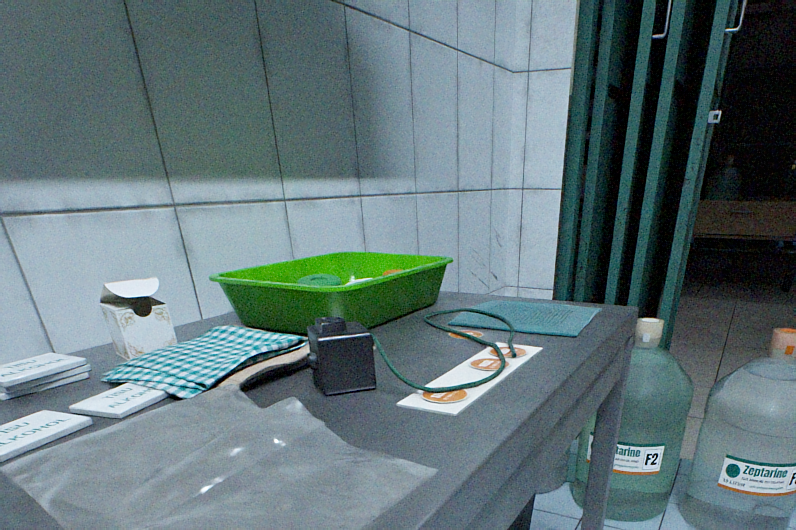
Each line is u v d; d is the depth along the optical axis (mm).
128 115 598
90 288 604
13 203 524
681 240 1486
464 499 348
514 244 1592
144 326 561
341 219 941
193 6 634
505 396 476
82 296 598
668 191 1716
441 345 619
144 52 598
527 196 1516
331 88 853
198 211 699
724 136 5943
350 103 897
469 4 1142
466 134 1251
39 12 509
